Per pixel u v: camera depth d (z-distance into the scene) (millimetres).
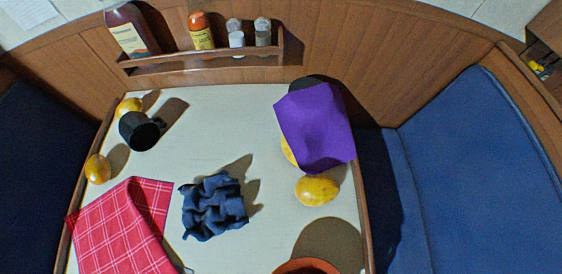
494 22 235
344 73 458
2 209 264
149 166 374
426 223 511
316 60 422
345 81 487
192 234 263
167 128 428
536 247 157
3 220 260
